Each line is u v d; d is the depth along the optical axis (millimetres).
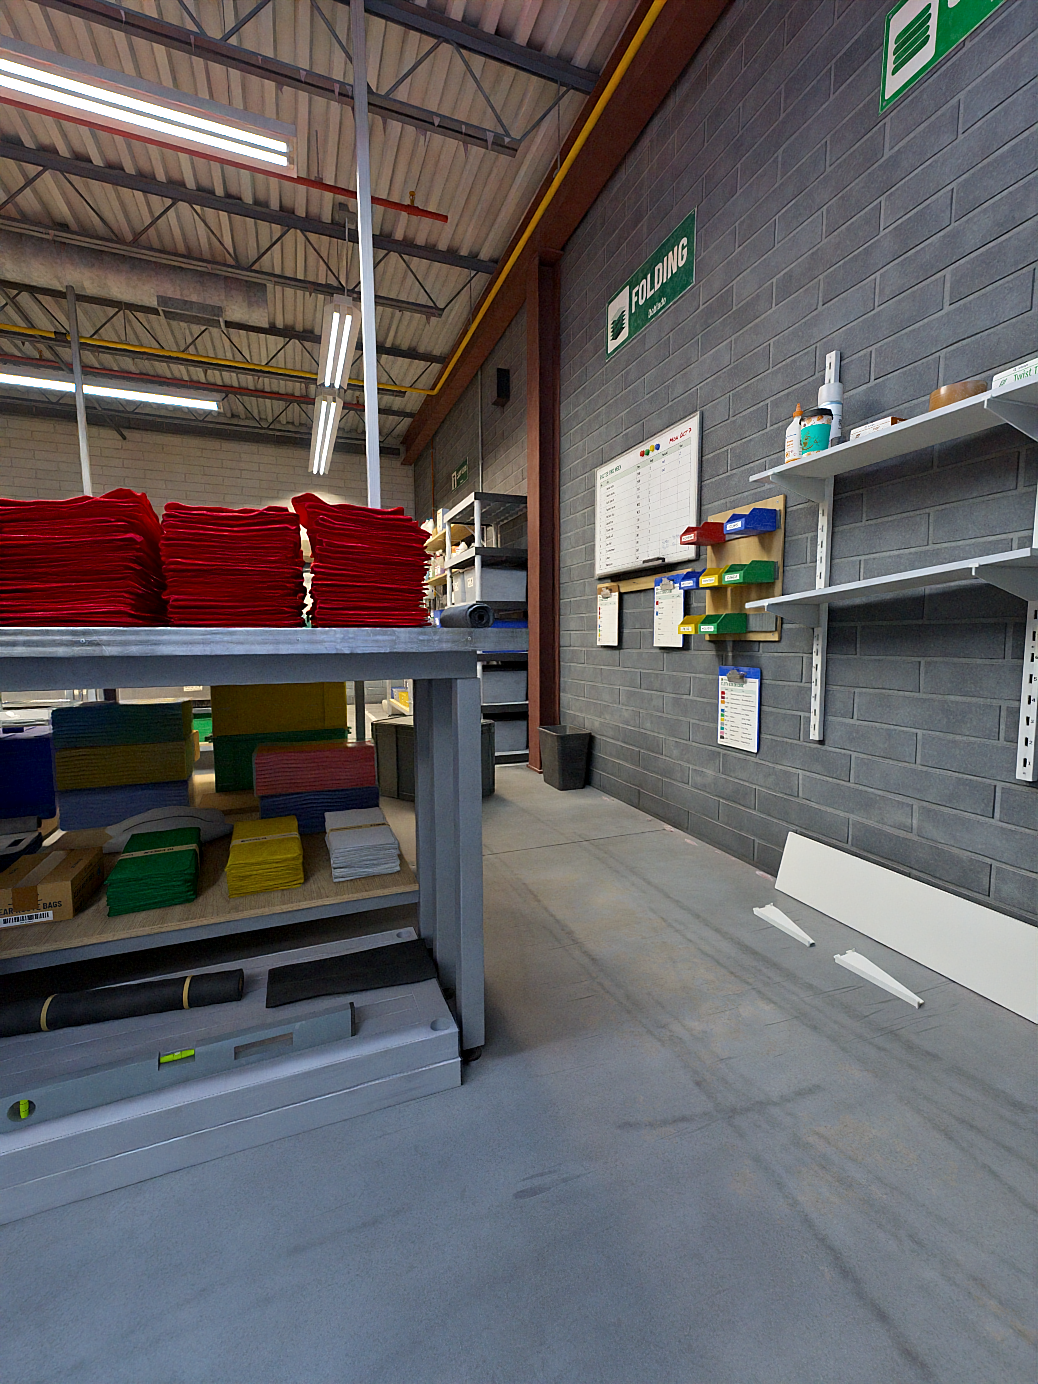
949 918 1594
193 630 945
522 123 3141
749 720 2281
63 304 4888
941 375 1598
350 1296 827
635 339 2942
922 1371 748
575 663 3691
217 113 2429
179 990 1255
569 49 2799
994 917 1506
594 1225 919
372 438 2605
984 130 1493
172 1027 1218
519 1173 1006
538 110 3108
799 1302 819
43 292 4601
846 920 1846
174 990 1254
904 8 1668
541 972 1594
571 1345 770
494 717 4303
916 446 1599
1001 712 1491
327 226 3893
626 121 2734
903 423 1452
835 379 1874
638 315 2899
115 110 2378
